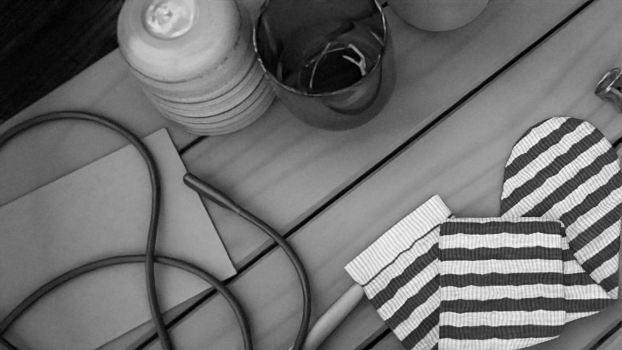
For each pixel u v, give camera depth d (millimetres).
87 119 512
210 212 500
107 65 526
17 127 508
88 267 483
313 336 468
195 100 464
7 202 500
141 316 480
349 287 488
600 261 491
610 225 497
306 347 467
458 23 521
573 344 480
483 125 518
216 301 485
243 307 484
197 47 440
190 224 496
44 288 479
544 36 544
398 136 515
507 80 526
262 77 492
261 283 488
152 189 497
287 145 512
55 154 509
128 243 492
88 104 519
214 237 494
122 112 517
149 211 498
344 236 496
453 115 519
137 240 493
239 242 495
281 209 501
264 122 517
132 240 493
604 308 475
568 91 525
